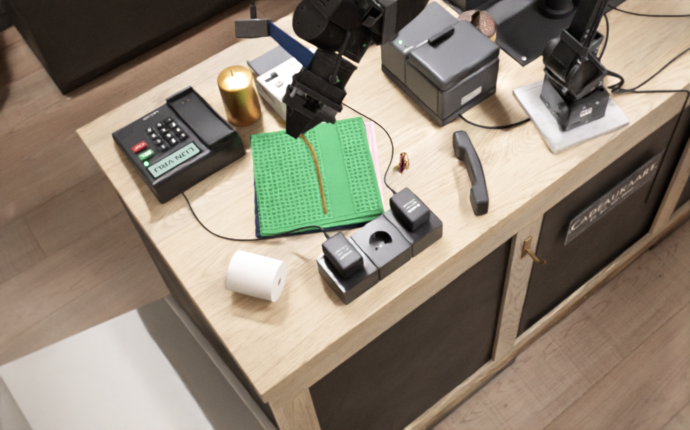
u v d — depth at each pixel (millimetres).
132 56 3025
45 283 2482
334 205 1463
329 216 1449
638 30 1724
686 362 2264
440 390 1985
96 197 2666
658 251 2476
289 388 1353
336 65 990
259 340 1332
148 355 1543
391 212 1418
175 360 1550
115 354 1526
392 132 1582
